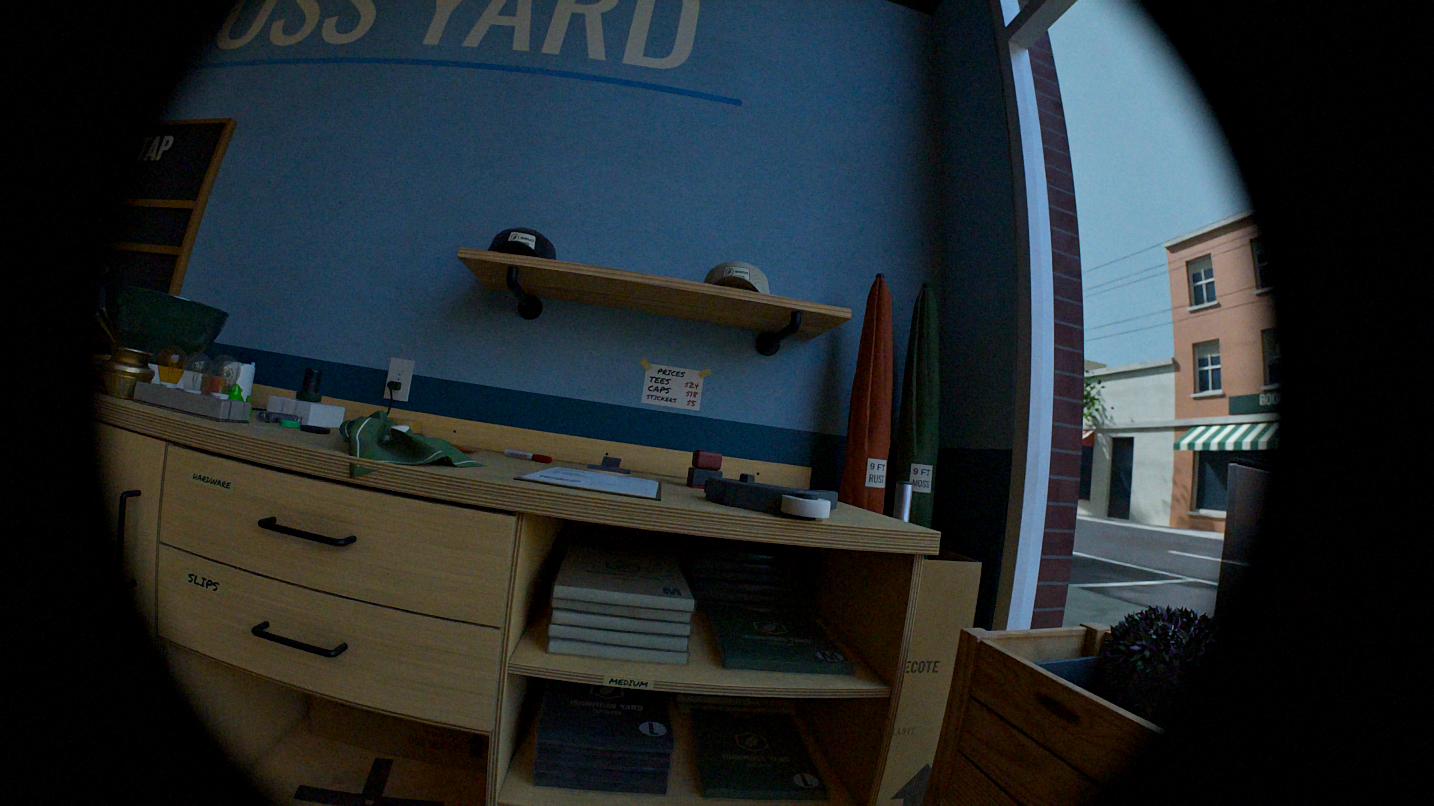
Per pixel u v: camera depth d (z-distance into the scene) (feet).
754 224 4.631
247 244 4.062
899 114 4.986
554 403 4.241
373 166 4.290
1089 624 2.210
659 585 2.646
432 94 4.435
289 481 2.072
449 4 4.572
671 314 4.351
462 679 2.065
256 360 3.965
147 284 3.835
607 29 4.722
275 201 4.140
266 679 1.986
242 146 4.151
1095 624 2.206
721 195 4.629
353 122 4.314
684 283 3.605
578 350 4.315
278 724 2.872
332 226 4.183
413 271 4.228
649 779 2.340
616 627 2.432
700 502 2.549
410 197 4.298
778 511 2.439
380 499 2.119
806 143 4.801
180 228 3.940
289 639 1.882
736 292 3.640
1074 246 3.830
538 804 2.109
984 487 3.741
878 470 3.859
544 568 3.111
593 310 4.369
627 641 2.419
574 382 4.280
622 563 3.008
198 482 2.003
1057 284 3.756
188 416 2.208
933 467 3.927
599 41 4.692
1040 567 3.453
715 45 4.832
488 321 4.256
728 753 2.730
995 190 4.011
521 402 4.211
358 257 4.183
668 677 2.278
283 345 4.013
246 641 1.945
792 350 4.529
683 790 2.405
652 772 2.359
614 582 2.583
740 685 2.277
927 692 3.154
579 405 4.263
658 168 4.591
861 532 2.339
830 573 3.393
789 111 4.827
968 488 3.942
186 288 3.935
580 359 4.308
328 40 4.379
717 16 4.885
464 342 4.212
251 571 2.022
